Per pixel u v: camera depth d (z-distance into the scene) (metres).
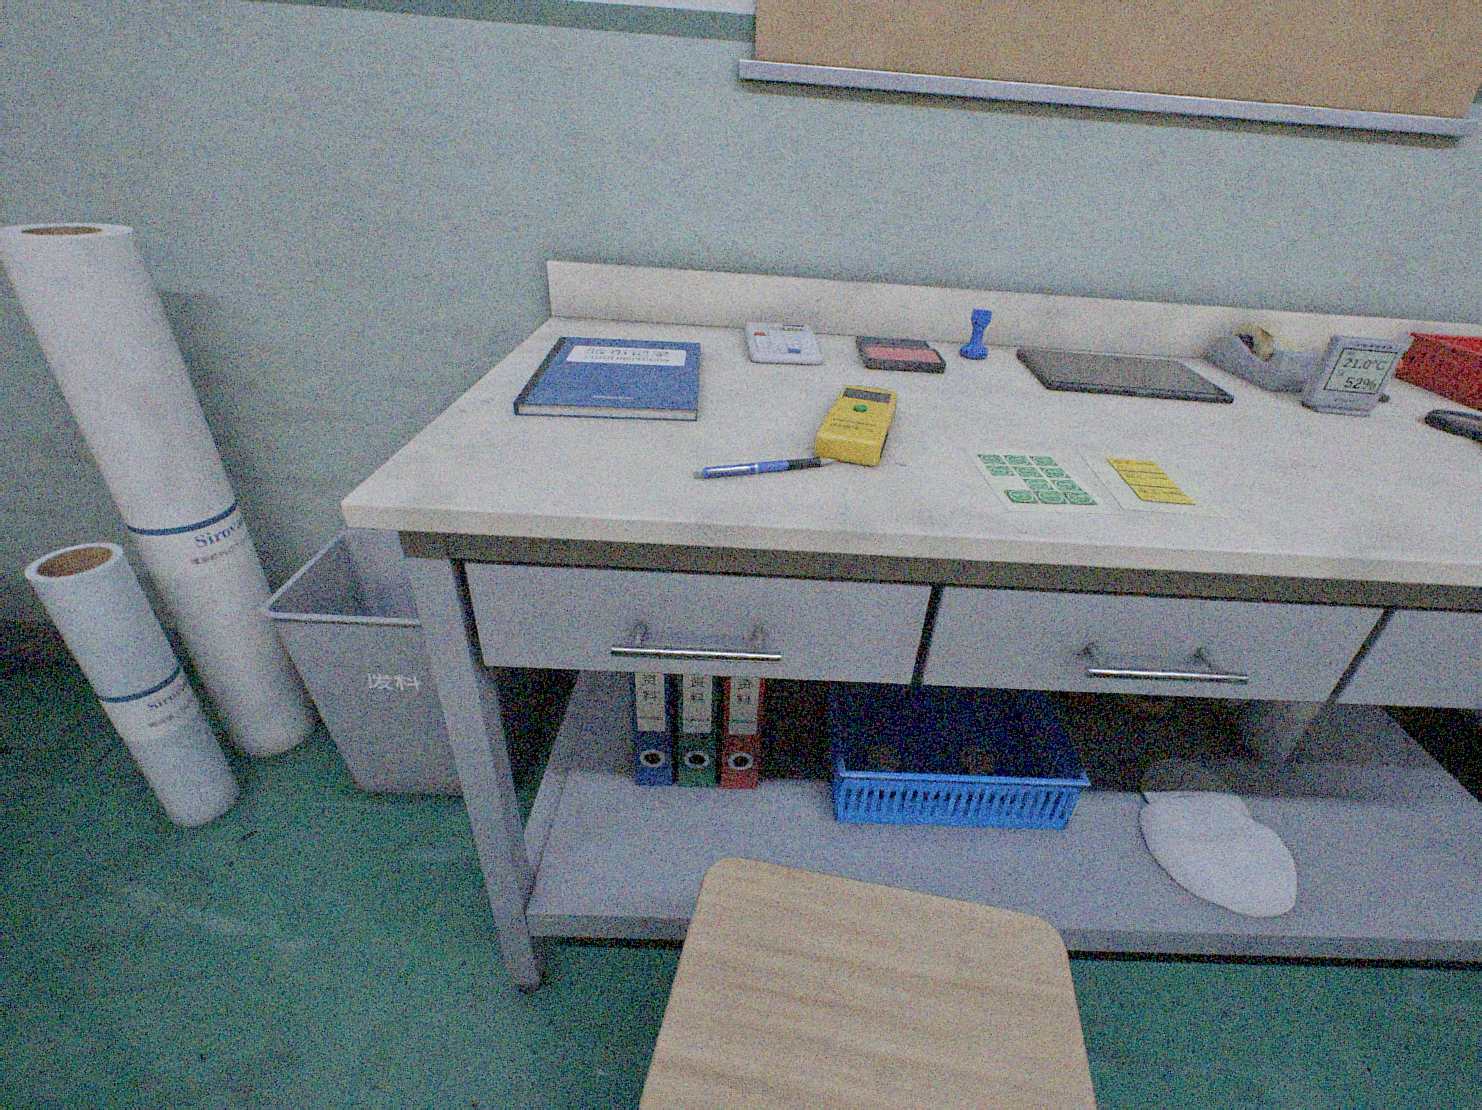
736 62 0.940
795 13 0.903
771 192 1.022
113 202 1.020
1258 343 1.031
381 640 1.042
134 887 1.075
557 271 1.047
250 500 1.276
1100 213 1.041
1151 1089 0.934
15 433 1.204
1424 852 1.052
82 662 0.984
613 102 0.962
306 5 0.903
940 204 1.033
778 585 0.625
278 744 1.301
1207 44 0.925
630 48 0.931
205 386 1.164
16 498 1.269
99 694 1.017
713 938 0.612
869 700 1.234
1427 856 1.046
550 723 1.419
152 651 1.028
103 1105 0.845
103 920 1.030
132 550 1.329
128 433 0.970
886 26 0.912
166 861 1.114
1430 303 1.114
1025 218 1.044
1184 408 0.897
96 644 0.971
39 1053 0.886
